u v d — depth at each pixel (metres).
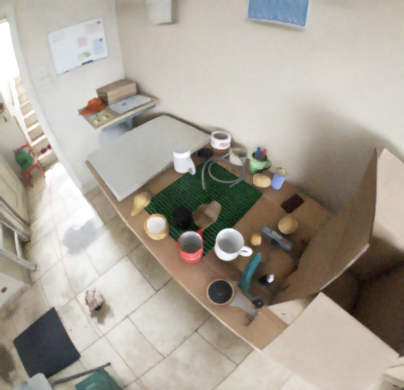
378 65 0.271
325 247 0.389
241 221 0.697
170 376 0.780
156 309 1.101
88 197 1.725
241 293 0.519
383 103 0.332
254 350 0.907
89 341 0.865
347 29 0.270
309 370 0.194
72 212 1.593
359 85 0.368
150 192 0.782
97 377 0.618
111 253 1.356
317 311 0.236
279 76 0.573
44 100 0.926
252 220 0.700
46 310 0.933
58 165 2.083
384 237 0.354
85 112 1.111
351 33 0.270
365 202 0.237
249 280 0.513
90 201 1.692
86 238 1.424
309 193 0.796
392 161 0.289
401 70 0.213
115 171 0.819
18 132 1.465
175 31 0.727
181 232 0.658
